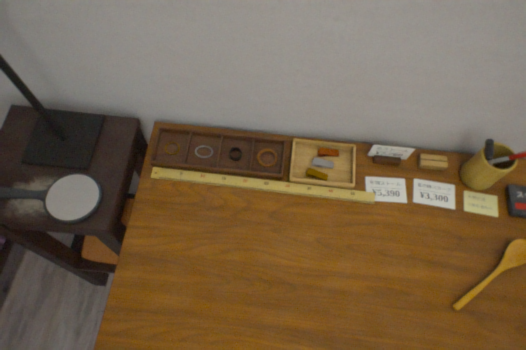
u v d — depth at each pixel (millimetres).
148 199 980
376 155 1018
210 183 996
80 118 997
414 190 1003
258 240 944
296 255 932
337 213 975
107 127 1000
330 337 865
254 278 909
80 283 1634
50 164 947
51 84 1011
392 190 1001
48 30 844
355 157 1037
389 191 1000
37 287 1626
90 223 902
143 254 927
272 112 1012
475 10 692
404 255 938
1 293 1617
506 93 866
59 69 954
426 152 1047
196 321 872
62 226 899
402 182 1011
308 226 960
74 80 985
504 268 918
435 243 951
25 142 979
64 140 972
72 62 925
